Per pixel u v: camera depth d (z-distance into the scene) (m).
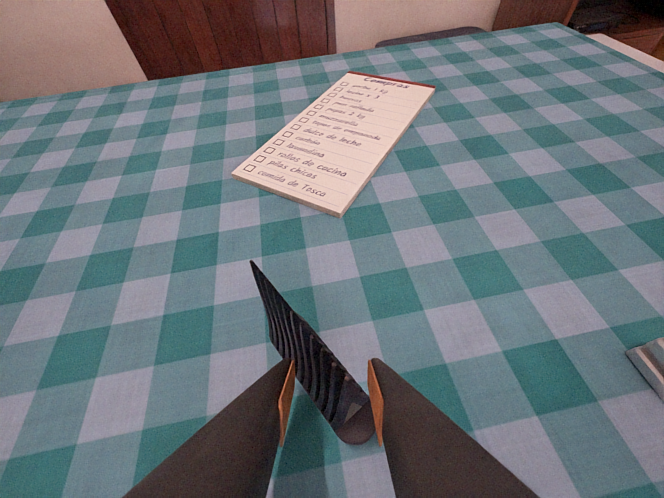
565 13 1.027
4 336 0.167
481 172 0.226
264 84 0.342
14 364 0.157
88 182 0.249
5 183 0.255
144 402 0.141
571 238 0.184
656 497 0.110
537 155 0.235
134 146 0.279
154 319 0.168
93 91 0.359
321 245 0.193
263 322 0.162
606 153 0.231
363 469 0.121
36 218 0.226
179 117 0.307
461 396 0.135
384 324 0.158
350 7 1.250
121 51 1.215
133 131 0.296
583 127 0.253
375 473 0.120
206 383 0.145
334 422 0.111
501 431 0.126
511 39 0.377
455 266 0.177
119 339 0.162
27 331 0.168
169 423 0.135
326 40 1.329
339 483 0.118
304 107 0.304
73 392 0.146
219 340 0.158
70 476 0.125
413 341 0.151
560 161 0.228
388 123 0.264
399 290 0.169
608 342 0.145
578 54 0.339
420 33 1.382
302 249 0.192
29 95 1.272
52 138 0.297
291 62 0.375
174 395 0.142
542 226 0.191
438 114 0.280
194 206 0.223
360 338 0.154
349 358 0.148
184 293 0.177
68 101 0.346
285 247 0.194
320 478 0.120
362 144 0.247
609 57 0.330
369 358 0.147
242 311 0.167
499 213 0.200
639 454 0.118
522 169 0.226
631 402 0.129
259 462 0.068
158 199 0.230
